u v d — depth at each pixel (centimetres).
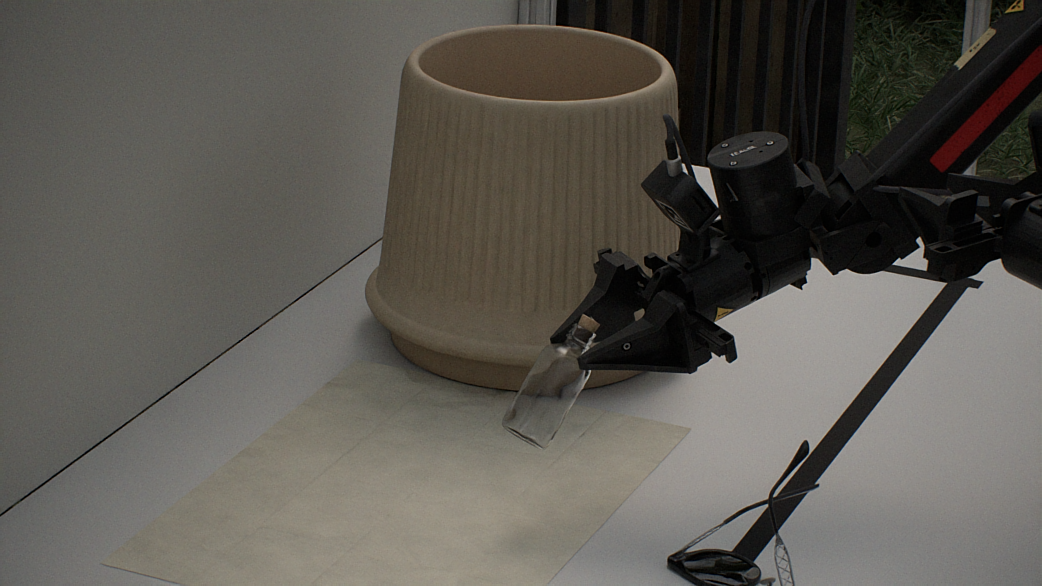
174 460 225.3
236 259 244.2
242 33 237.8
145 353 232.1
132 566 208.5
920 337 253.9
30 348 215.1
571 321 217.2
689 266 216.7
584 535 216.0
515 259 234.7
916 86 617.9
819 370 246.4
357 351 246.4
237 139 240.4
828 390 242.5
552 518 218.4
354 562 210.5
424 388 239.7
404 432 231.6
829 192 222.4
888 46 625.8
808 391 242.2
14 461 215.8
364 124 263.2
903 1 683.5
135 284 228.6
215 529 214.5
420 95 236.1
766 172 215.9
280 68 245.4
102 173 220.5
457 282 237.0
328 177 258.1
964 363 248.9
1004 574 212.5
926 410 239.5
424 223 237.7
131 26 220.5
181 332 237.3
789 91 419.9
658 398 239.8
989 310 260.4
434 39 246.0
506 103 231.6
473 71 250.7
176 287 235.1
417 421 233.6
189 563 209.3
